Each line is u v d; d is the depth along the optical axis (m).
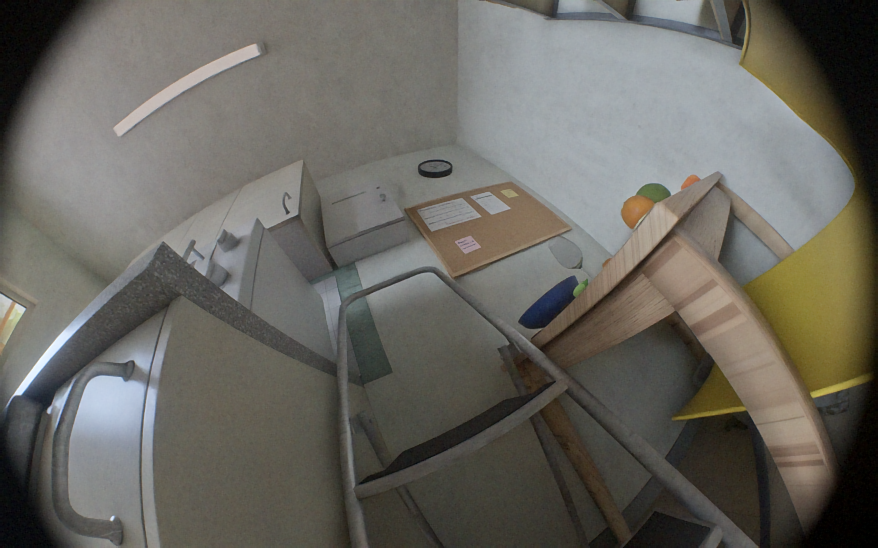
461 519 0.376
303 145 1.220
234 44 0.504
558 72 0.631
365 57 0.915
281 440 0.174
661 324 0.630
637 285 0.183
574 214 1.004
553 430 0.451
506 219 1.013
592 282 0.213
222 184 1.082
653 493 0.299
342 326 0.533
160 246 0.104
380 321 0.739
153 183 0.733
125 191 0.609
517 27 0.616
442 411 0.559
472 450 0.205
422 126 1.503
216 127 0.795
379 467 0.379
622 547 0.086
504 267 0.850
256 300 0.275
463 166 1.431
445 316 0.738
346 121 1.231
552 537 0.310
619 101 0.490
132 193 0.655
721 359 0.091
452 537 0.347
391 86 1.146
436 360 0.650
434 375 0.623
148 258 0.096
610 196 0.753
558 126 0.817
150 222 0.867
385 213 0.860
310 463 0.196
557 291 0.448
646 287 0.172
